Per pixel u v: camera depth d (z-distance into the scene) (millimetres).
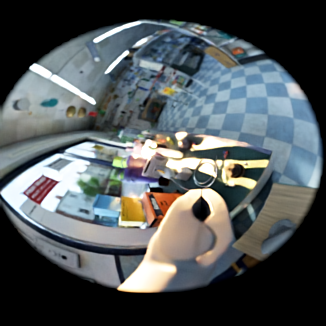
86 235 194
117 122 4182
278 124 293
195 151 545
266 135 438
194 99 1706
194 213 94
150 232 349
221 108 995
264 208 138
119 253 210
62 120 1682
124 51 1384
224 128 946
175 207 88
